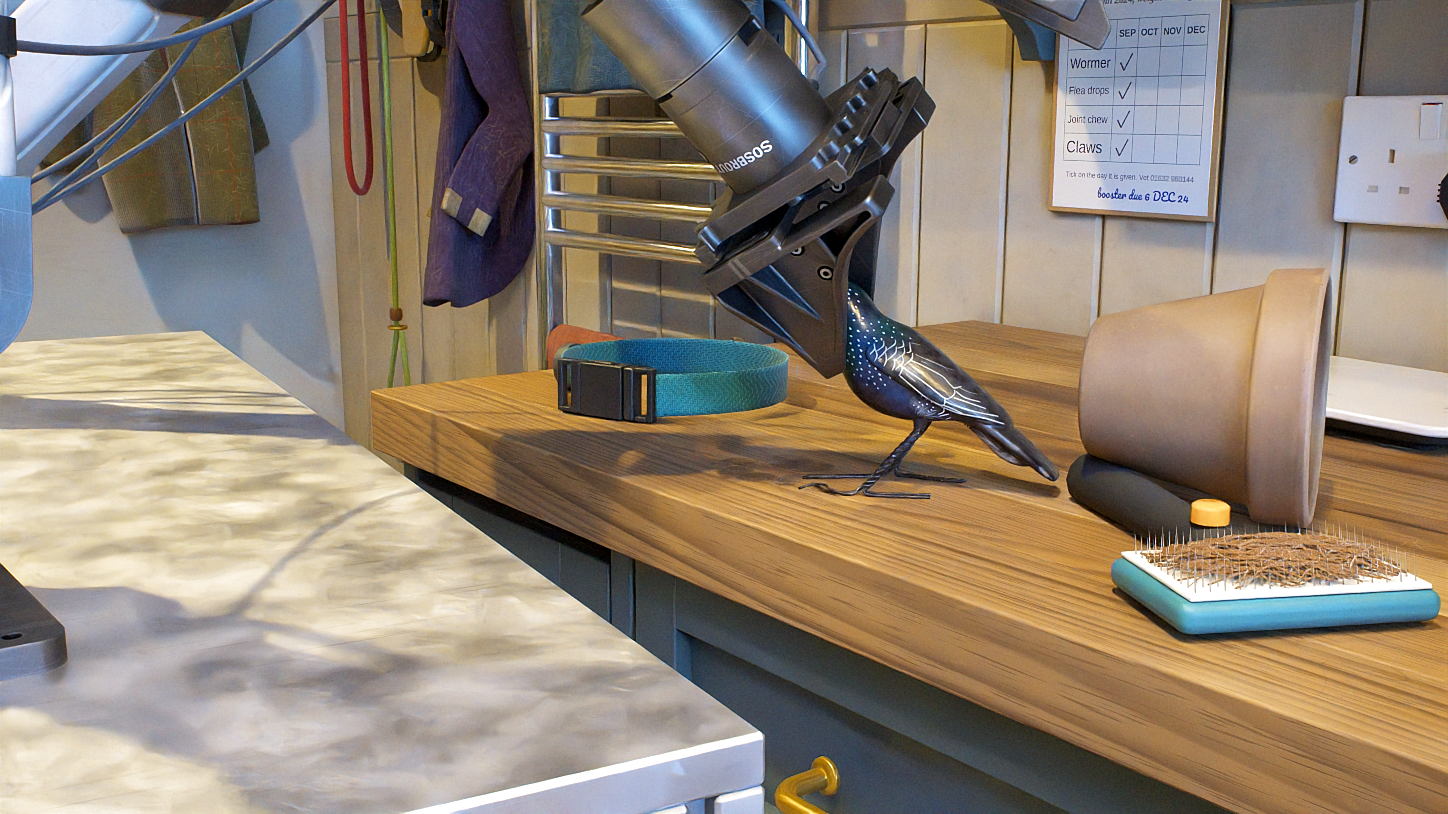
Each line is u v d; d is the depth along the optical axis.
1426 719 0.440
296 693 0.431
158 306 2.272
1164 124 1.120
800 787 0.645
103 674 0.445
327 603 0.511
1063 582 0.569
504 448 0.822
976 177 1.288
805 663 0.663
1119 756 0.499
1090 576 0.576
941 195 1.324
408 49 1.967
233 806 0.361
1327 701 0.454
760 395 0.885
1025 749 0.562
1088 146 1.179
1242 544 0.531
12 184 0.476
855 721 0.657
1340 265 1.032
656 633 0.759
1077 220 1.206
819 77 1.434
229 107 2.148
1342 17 1.005
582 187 1.801
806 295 0.669
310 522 0.612
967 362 1.078
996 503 0.685
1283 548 0.529
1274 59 1.049
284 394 0.891
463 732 0.404
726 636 0.710
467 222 1.842
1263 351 0.596
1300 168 1.043
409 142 2.163
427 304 1.852
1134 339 0.639
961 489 0.710
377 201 2.275
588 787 0.380
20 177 0.477
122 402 0.865
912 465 0.759
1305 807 0.444
